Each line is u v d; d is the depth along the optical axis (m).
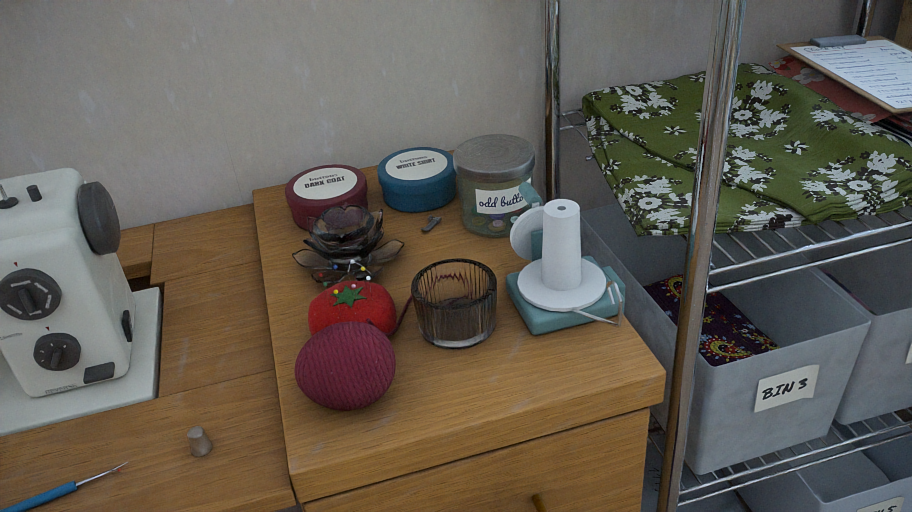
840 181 0.808
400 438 0.624
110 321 0.707
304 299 0.787
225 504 0.607
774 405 0.886
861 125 0.863
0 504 0.624
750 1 1.061
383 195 0.929
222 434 0.668
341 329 0.626
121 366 0.727
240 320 0.797
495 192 0.816
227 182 0.990
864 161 0.823
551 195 1.096
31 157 0.905
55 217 0.651
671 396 0.832
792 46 1.007
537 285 0.729
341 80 0.960
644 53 1.059
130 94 0.898
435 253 0.837
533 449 0.671
